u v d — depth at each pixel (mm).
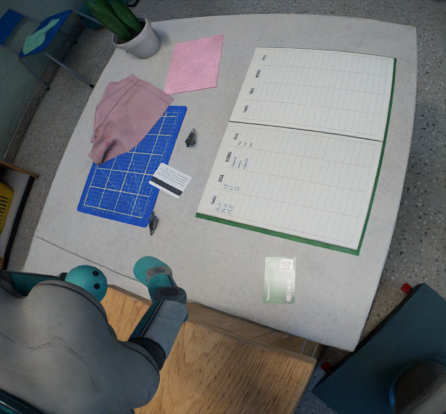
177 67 843
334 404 884
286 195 638
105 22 744
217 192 694
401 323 884
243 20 811
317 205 610
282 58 719
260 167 672
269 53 736
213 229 690
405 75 612
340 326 551
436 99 1280
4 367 115
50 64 2344
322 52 685
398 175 577
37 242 885
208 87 785
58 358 125
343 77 652
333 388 903
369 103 618
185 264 693
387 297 1185
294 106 678
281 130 675
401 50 627
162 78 857
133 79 882
